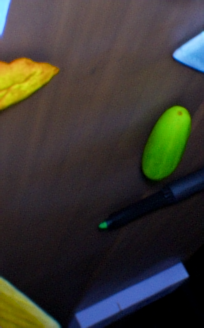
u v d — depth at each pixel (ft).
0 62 0.692
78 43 0.755
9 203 1.098
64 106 0.880
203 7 0.828
